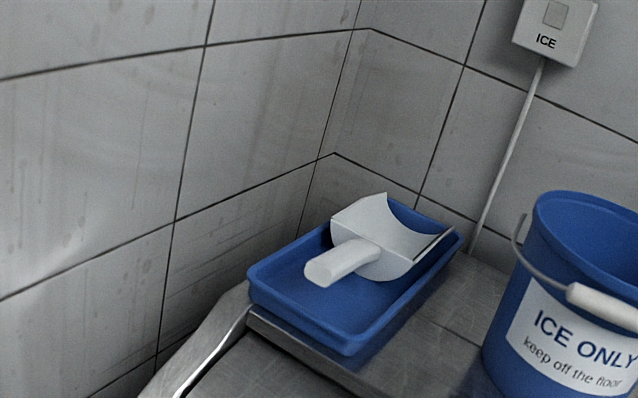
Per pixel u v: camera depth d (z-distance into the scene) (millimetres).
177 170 639
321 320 598
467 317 719
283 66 724
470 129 837
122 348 690
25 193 468
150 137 578
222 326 627
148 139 577
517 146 810
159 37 526
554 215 658
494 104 810
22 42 402
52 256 527
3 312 497
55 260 533
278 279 687
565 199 658
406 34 845
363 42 875
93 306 611
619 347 521
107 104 508
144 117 558
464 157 854
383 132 907
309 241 732
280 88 741
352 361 602
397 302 658
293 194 904
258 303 637
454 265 820
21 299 512
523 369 582
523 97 787
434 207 899
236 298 643
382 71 880
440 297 743
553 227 667
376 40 871
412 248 804
